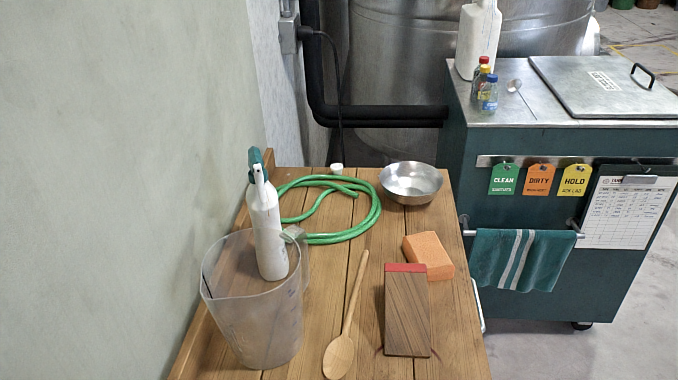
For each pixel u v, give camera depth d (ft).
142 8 1.908
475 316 2.546
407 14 5.606
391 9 5.721
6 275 1.234
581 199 4.434
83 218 1.552
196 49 2.474
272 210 2.523
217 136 2.819
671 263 6.723
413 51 5.839
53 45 1.394
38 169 1.343
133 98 1.852
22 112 1.278
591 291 5.165
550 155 4.177
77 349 1.534
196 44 2.472
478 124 4.047
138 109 1.892
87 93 1.560
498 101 4.413
